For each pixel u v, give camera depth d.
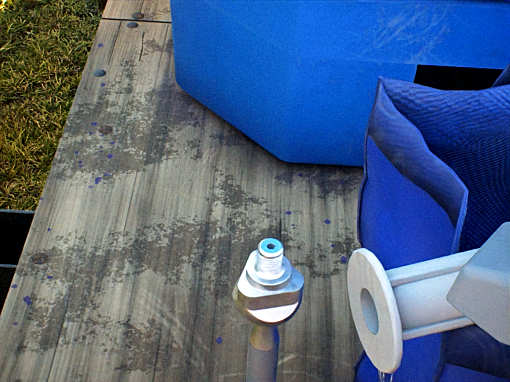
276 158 0.907
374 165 0.528
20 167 1.737
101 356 0.705
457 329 0.402
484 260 0.315
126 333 0.724
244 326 0.735
